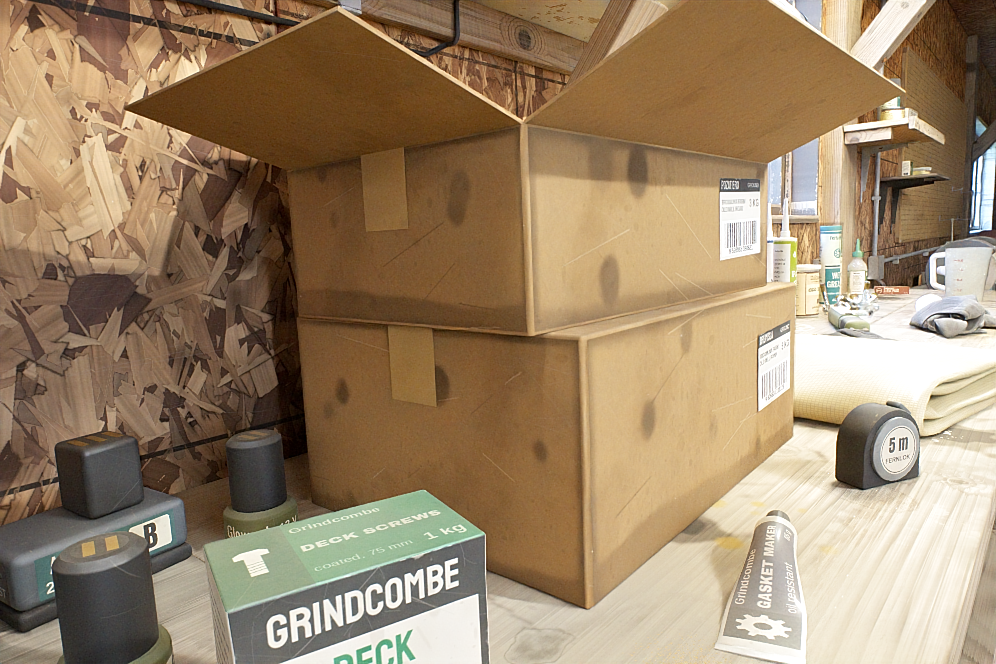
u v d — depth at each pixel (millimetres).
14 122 534
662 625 391
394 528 273
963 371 777
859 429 579
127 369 609
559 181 402
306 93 377
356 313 506
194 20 637
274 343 722
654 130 457
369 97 369
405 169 446
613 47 834
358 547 257
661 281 506
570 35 1067
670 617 399
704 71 387
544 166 390
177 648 389
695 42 347
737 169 601
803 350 974
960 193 4894
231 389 687
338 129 429
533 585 436
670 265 516
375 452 527
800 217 2064
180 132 633
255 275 700
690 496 519
